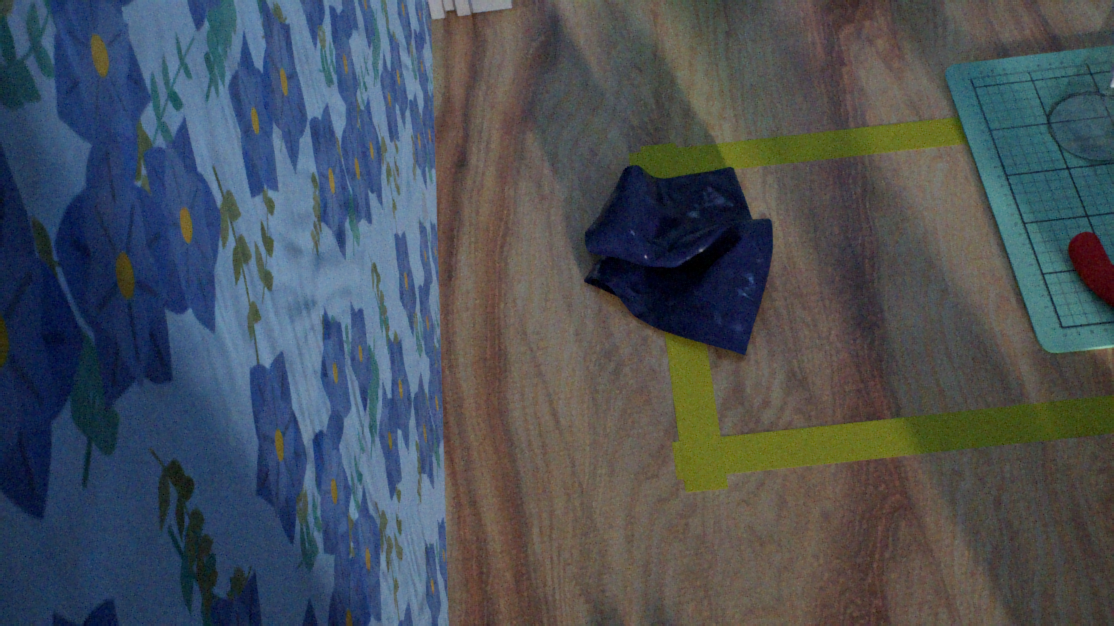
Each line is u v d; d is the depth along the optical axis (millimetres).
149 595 327
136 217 350
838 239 1010
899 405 921
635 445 923
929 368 936
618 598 859
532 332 987
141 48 370
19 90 284
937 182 1033
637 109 1109
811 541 869
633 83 1127
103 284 320
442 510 892
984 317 956
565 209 1053
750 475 901
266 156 503
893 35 1130
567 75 1140
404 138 916
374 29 831
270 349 476
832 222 1020
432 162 1074
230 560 398
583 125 1104
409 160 929
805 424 920
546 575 873
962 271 982
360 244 690
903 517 872
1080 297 954
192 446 374
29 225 282
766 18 1157
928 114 1075
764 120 1088
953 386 926
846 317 968
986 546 855
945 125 1066
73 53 318
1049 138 1043
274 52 538
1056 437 895
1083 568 840
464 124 1118
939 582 844
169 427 357
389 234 795
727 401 936
